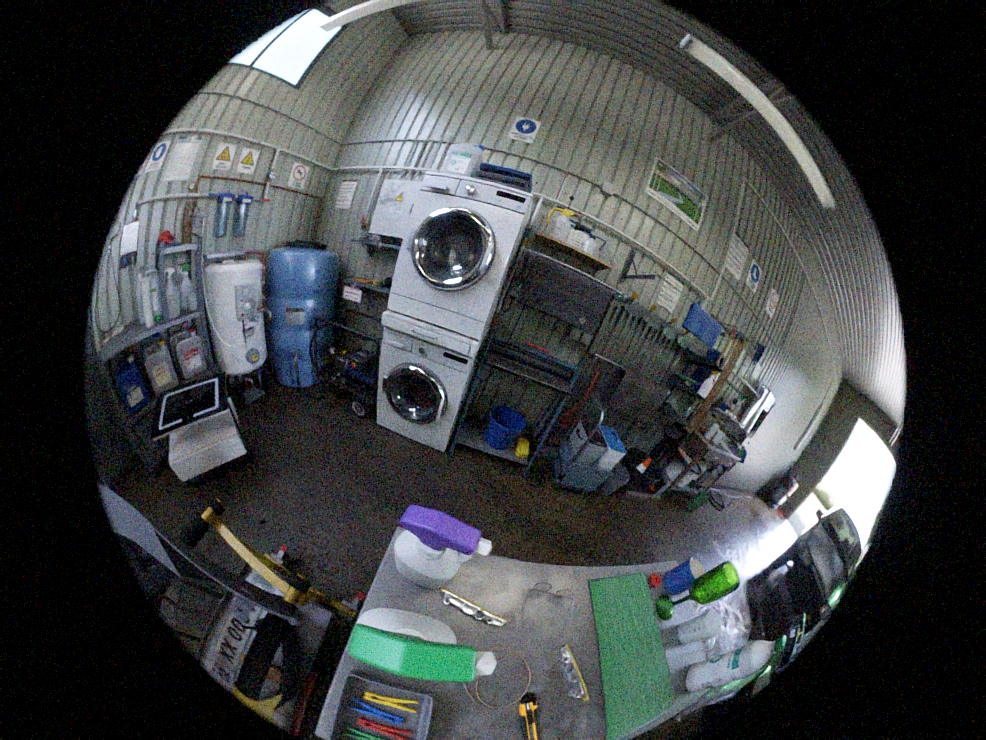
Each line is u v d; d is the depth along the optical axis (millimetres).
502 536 1106
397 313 1164
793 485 1495
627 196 1075
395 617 109
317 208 1223
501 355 1420
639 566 347
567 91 701
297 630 195
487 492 1381
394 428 1524
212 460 460
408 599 214
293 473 880
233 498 521
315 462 1025
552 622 225
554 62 527
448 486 1319
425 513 172
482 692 97
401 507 1058
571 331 1544
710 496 1959
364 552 741
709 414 1700
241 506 527
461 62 584
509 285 1506
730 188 745
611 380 1645
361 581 608
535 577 308
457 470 1468
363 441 1350
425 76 661
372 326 1759
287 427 1100
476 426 1814
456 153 778
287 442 1014
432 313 1125
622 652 151
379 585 216
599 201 1138
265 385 1259
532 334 1646
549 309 1220
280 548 477
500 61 569
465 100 824
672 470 1820
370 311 1700
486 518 1193
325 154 918
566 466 1476
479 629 199
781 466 1963
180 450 295
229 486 547
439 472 1395
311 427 1217
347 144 989
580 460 1407
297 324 1203
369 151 1050
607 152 939
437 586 231
